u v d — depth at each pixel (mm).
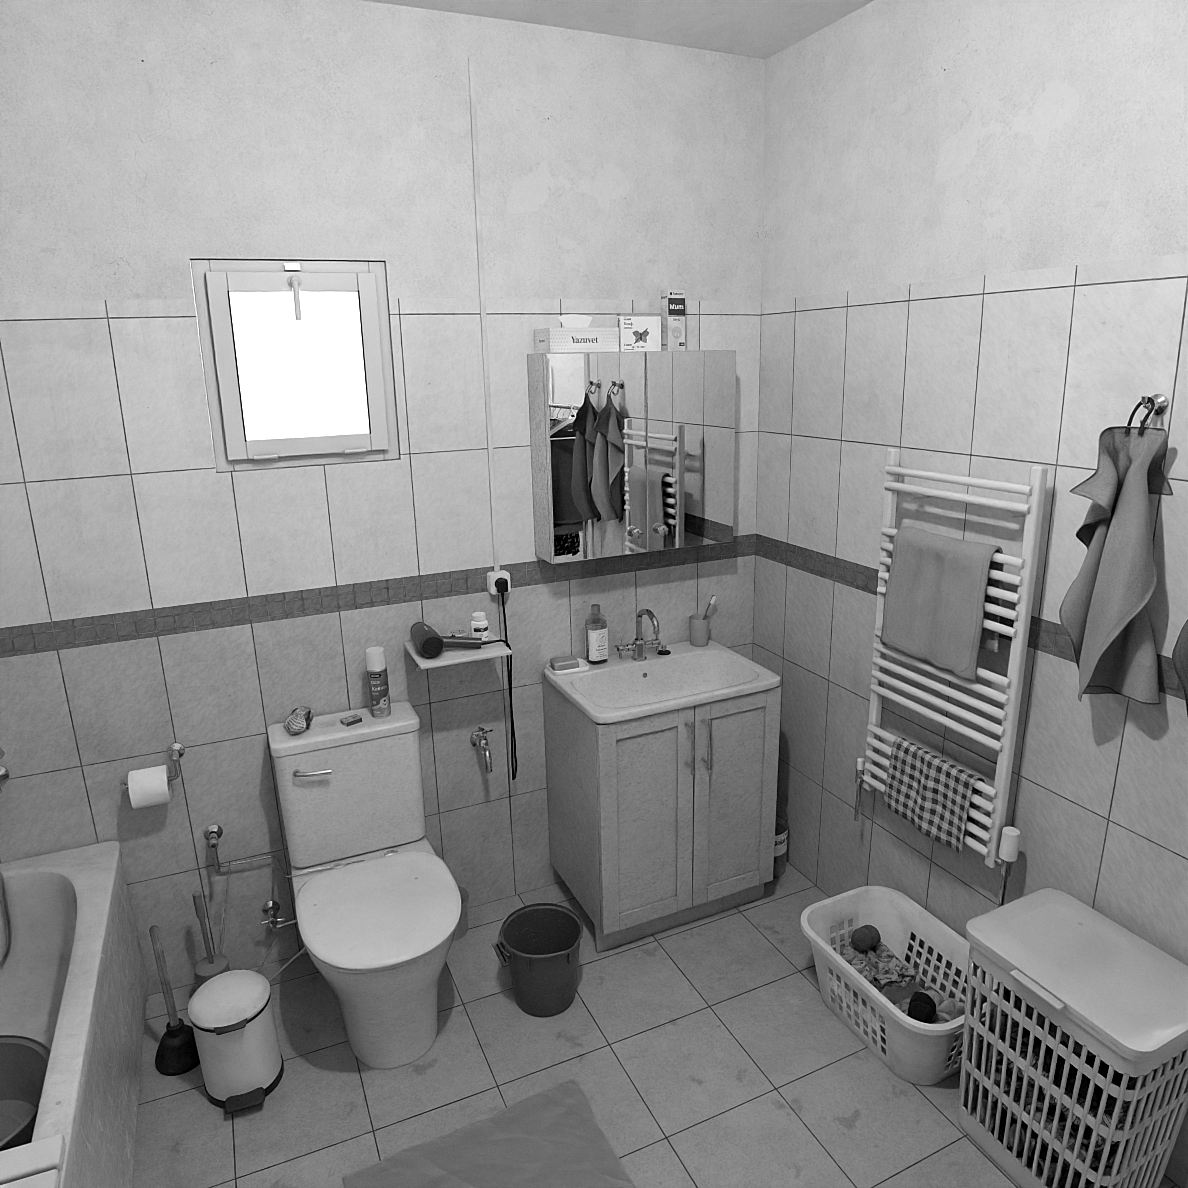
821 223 2497
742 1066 2191
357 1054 2226
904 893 2537
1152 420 1668
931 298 2154
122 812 2328
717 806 2658
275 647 2407
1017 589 1925
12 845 2223
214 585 2298
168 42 1962
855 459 2502
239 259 2156
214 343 2148
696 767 2574
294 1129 2021
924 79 2070
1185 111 1520
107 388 2081
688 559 2934
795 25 2349
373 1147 1972
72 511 2110
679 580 2938
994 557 1958
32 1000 2170
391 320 2336
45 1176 1285
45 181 1924
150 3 1927
